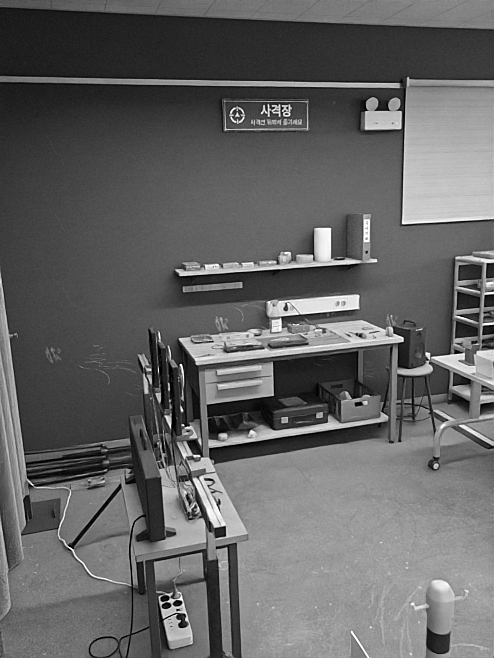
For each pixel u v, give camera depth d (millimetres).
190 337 4096
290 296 4316
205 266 3938
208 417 4339
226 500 2359
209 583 1631
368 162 4264
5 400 2385
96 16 3578
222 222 4059
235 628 2238
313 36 3964
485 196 4570
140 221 3905
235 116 3916
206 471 1747
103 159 3760
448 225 4557
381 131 4241
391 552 2930
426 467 3789
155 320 4074
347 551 2948
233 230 4093
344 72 4075
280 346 3789
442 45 4232
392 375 4032
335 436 4299
